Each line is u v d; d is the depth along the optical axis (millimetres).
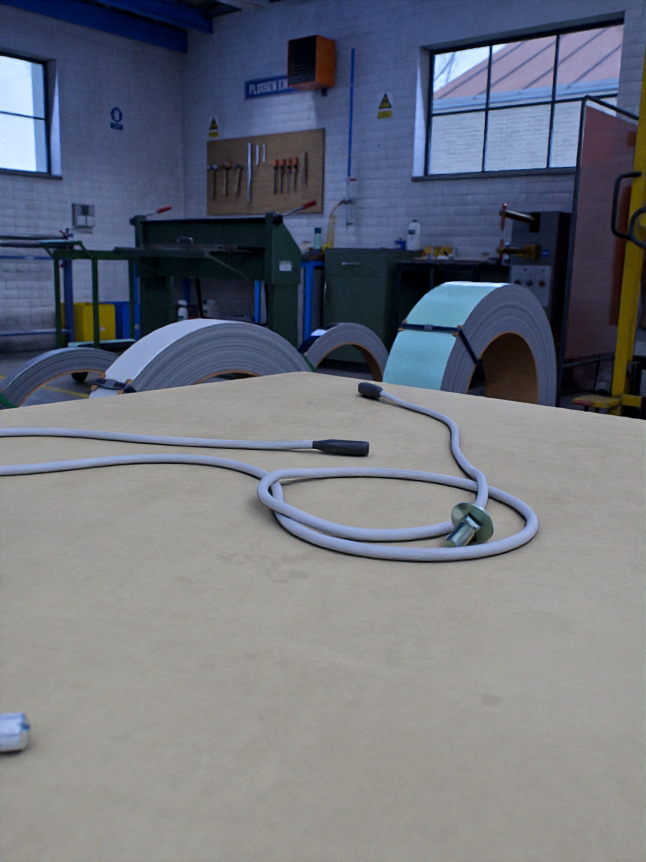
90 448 593
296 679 274
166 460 554
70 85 7054
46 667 277
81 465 533
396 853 194
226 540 408
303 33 6913
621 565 388
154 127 7784
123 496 477
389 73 6412
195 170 8016
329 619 321
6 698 257
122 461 547
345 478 530
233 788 217
